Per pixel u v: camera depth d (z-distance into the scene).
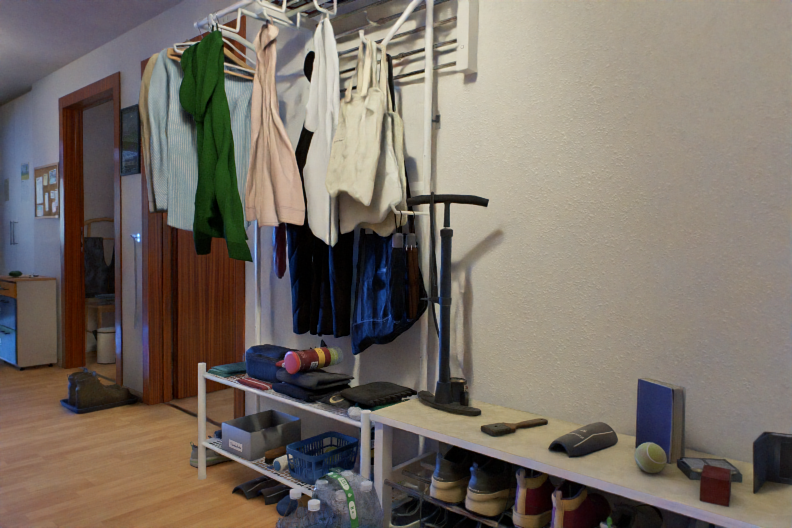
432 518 1.687
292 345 2.521
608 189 1.570
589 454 1.383
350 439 2.157
